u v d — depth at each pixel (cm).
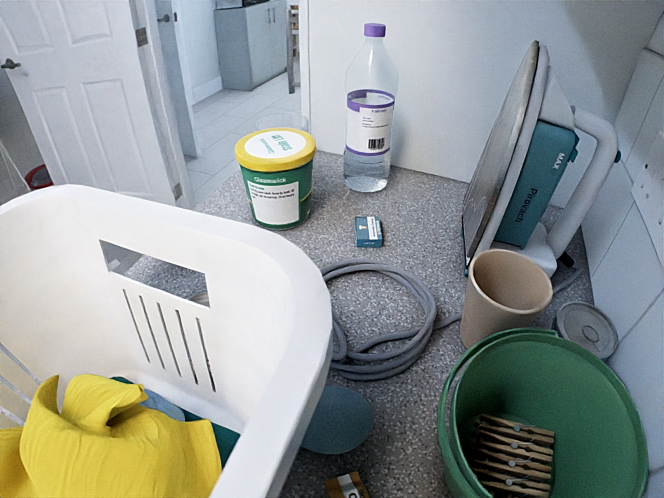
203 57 332.2
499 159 37.9
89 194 25.9
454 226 55.5
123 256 178.4
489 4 45.6
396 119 63.4
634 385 28.4
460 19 48.7
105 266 28.4
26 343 27.1
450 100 57.5
